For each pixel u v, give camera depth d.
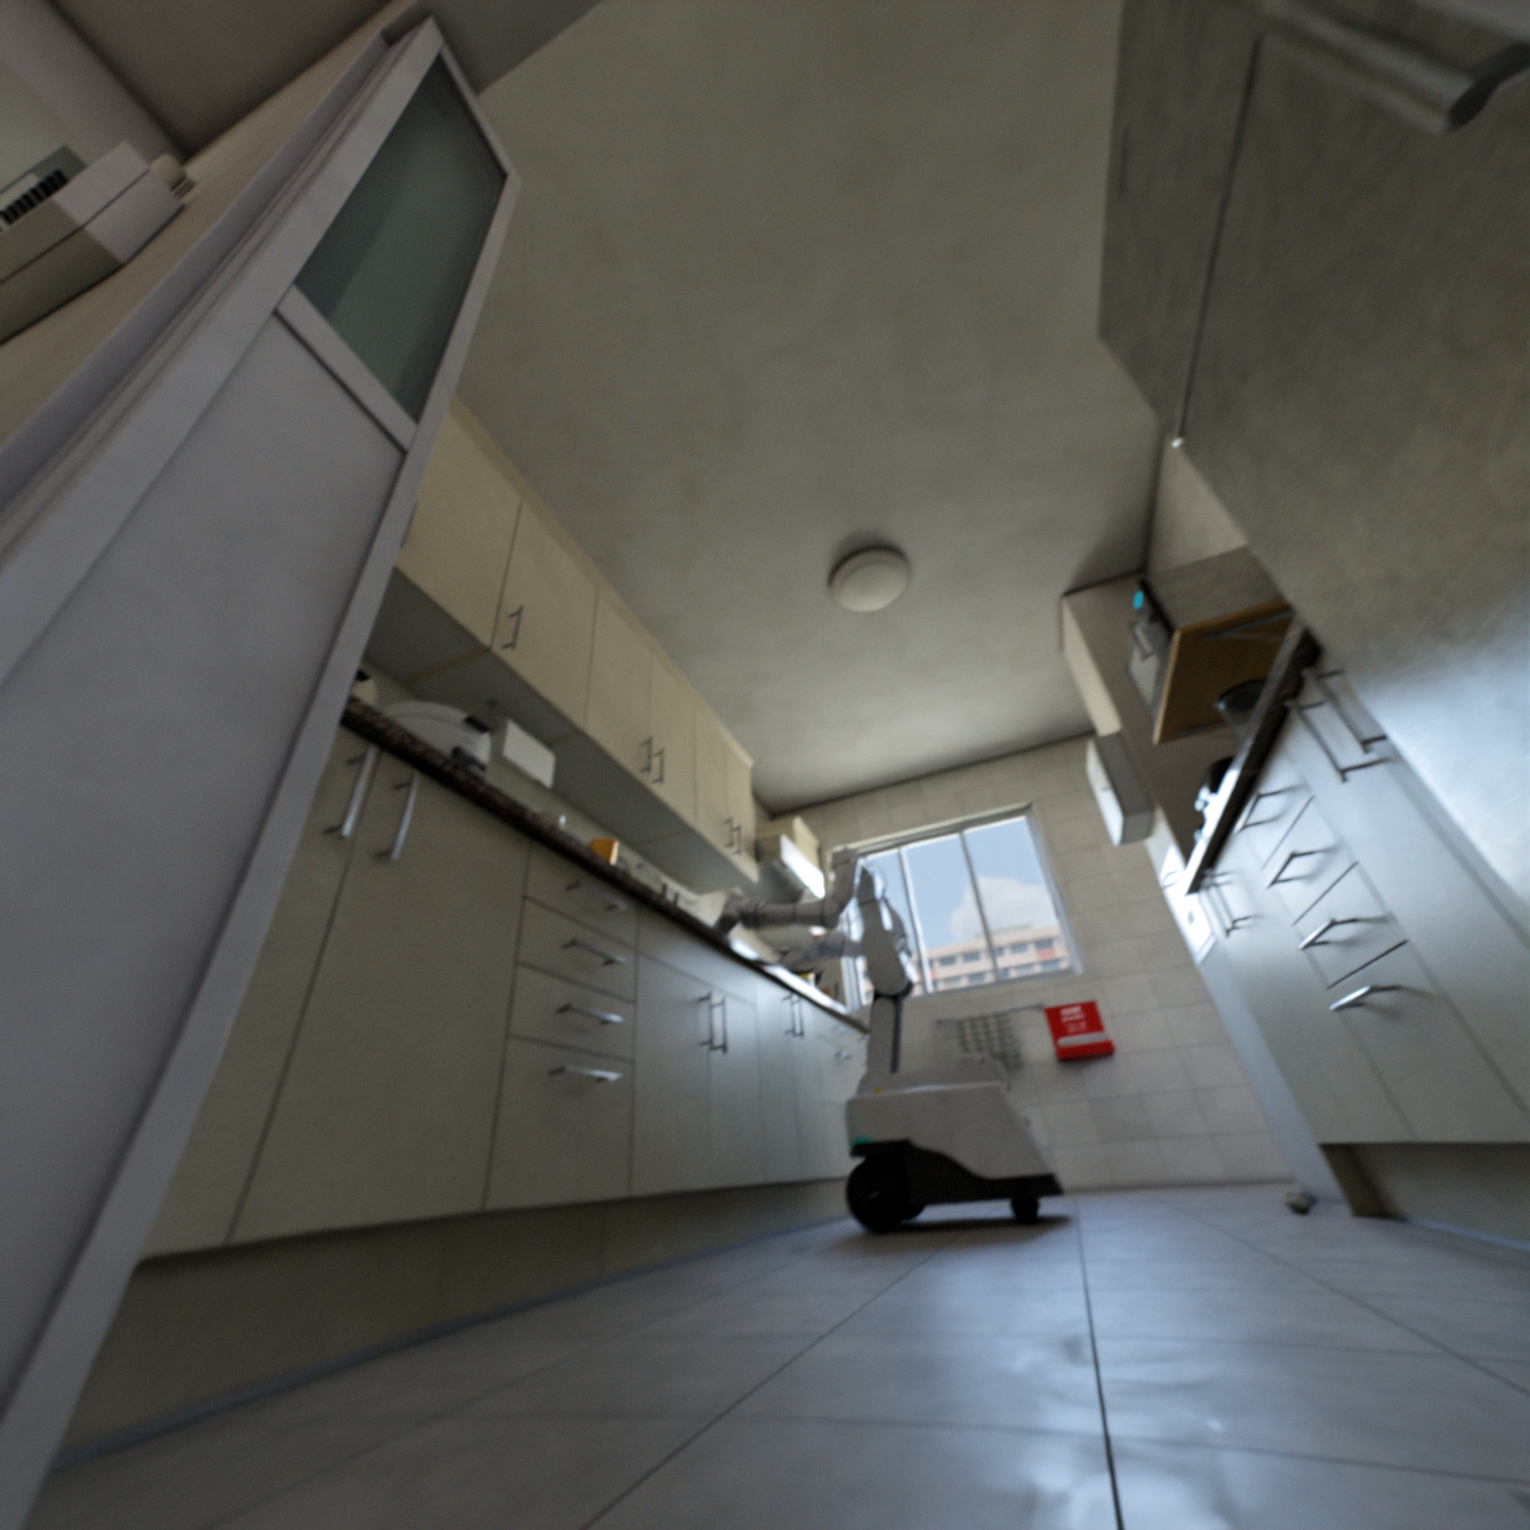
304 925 0.929
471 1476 0.493
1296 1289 0.885
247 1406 0.777
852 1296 1.011
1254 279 0.733
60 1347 0.389
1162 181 0.867
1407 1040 1.181
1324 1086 1.582
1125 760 2.886
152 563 0.533
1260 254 0.715
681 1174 1.650
